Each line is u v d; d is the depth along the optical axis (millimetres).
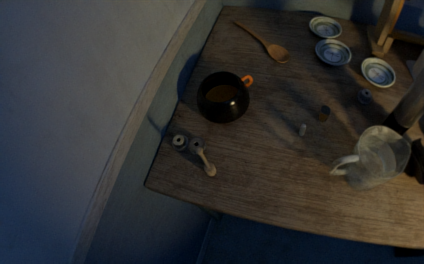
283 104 518
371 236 347
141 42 395
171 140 525
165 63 477
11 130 200
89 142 323
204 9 617
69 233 297
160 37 448
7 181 200
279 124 496
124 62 365
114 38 329
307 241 1099
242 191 442
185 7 515
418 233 322
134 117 412
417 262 876
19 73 198
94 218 343
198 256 1070
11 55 185
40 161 243
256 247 1138
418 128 420
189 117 546
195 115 546
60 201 279
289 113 505
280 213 408
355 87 504
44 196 252
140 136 452
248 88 556
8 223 200
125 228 444
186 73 595
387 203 368
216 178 464
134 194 462
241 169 464
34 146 232
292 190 424
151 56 434
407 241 322
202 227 1035
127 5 336
